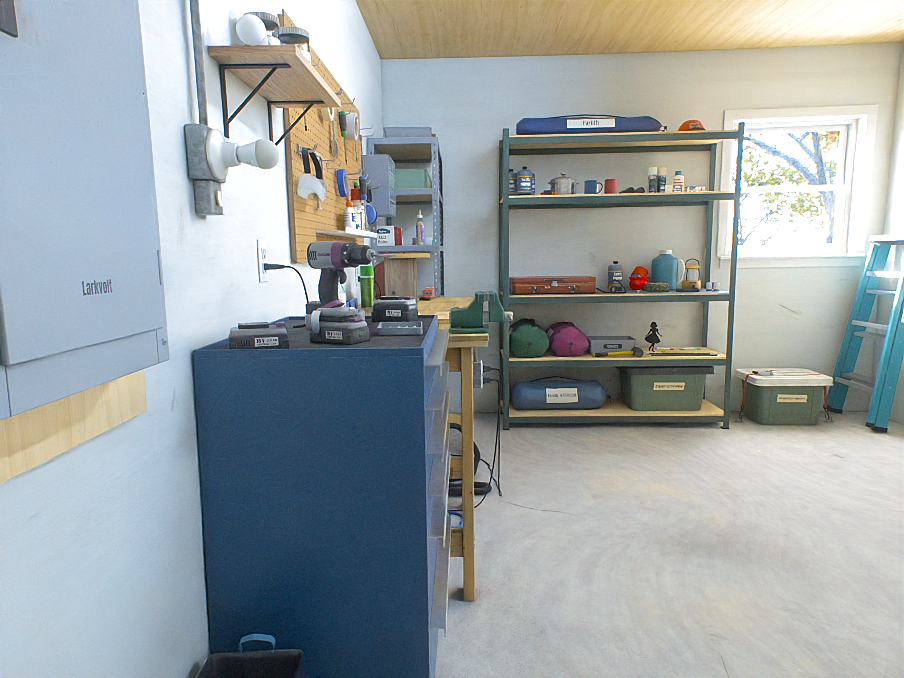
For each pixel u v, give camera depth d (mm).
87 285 749
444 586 1557
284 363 1268
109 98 805
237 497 1308
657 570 2326
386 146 3815
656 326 4222
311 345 1383
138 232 867
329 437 1287
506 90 4304
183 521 1236
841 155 4437
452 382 4589
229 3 1520
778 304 4464
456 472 2872
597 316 4501
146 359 899
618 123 3916
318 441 1289
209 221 1373
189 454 1263
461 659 1835
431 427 1521
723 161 4326
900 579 2270
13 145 636
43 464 836
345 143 2846
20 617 797
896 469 3366
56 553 862
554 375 4566
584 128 3925
